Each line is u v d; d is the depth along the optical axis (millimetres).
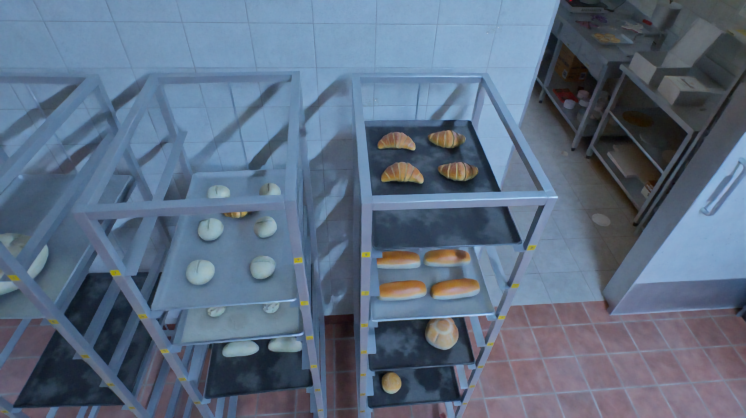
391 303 1398
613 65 3398
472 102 1613
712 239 2250
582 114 4111
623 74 3370
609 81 4473
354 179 1700
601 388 2374
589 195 3558
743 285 2599
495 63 1512
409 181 1301
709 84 3146
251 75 1367
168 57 1394
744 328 2692
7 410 1522
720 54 3163
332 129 1640
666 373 2454
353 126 1529
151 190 1765
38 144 1080
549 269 2970
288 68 1456
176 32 1343
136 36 1340
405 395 1855
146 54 1381
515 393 2334
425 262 1506
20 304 1199
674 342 2600
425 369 1944
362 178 1027
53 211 1198
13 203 1481
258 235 1403
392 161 1393
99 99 1364
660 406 2316
